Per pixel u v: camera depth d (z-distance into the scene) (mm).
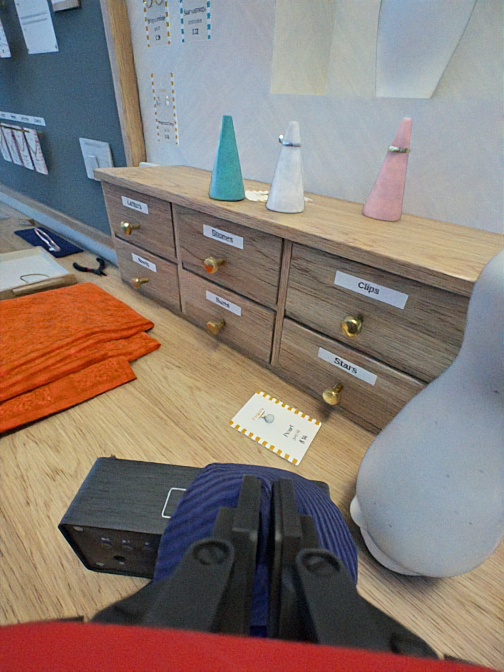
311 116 369
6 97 825
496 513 140
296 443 283
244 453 272
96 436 274
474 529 145
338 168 373
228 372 358
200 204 316
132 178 386
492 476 133
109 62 518
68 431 276
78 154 707
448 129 294
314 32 407
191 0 307
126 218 427
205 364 366
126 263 482
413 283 217
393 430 176
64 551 202
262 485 118
